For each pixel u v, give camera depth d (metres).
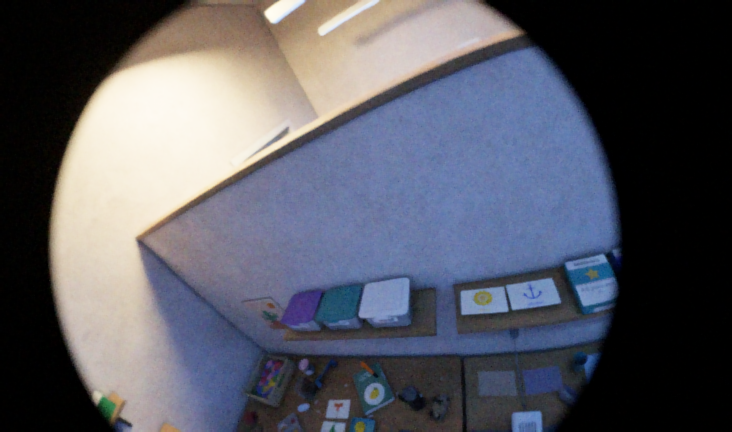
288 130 2.880
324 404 1.385
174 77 1.664
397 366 1.350
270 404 1.517
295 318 1.078
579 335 0.927
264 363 1.772
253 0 2.549
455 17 2.350
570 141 0.511
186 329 1.441
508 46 0.426
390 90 0.553
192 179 1.681
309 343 1.594
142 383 1.159
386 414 1.183
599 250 0.660
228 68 2.173
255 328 1.661
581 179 0.556
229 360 1.636
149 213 1.389
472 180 0.652
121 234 1.236
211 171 1.831
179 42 1.726
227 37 2.224
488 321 0.751
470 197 0.685
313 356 1.722
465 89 0.518
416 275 0.943
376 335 0.927
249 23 2.574
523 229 0.701
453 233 0.778
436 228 0.783
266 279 1.227
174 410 1.257
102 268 1.125
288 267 1.116
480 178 0.642
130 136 1.348
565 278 0.706
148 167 1.425
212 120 1.920
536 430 0.776
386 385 1.275
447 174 0.661
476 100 0.526
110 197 1.213
